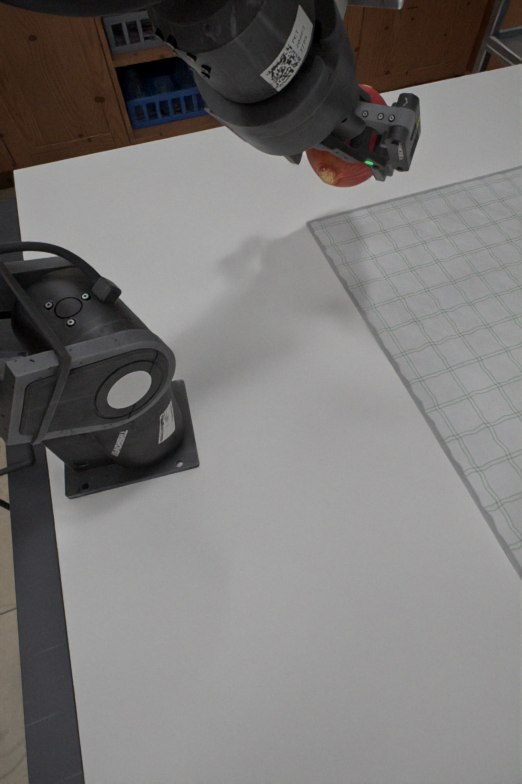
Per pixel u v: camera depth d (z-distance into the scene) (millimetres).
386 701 270
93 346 210
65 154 1591
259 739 261
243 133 235
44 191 516
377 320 417
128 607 297
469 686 274
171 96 1616
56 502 332
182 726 264
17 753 836
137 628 290
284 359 397
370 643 286
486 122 585
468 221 486
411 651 283
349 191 514
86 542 318
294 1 176
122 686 274
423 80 1857
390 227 482
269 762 256
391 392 379
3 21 1256
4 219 496
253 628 290
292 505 331
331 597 299
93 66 1411
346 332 411
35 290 236
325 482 339
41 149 1550
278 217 492
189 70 1797
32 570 311
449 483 339
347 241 471
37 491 340
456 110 599
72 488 332
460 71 1885
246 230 481
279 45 183
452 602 297
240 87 199
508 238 473
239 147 558
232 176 529
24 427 204
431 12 1654
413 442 356
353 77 236
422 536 319
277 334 411
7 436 203
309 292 436
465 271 449
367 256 460
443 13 1672
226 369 391
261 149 256
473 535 319
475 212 494
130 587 303
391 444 355
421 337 407
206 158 547
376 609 295
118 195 512
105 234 479
